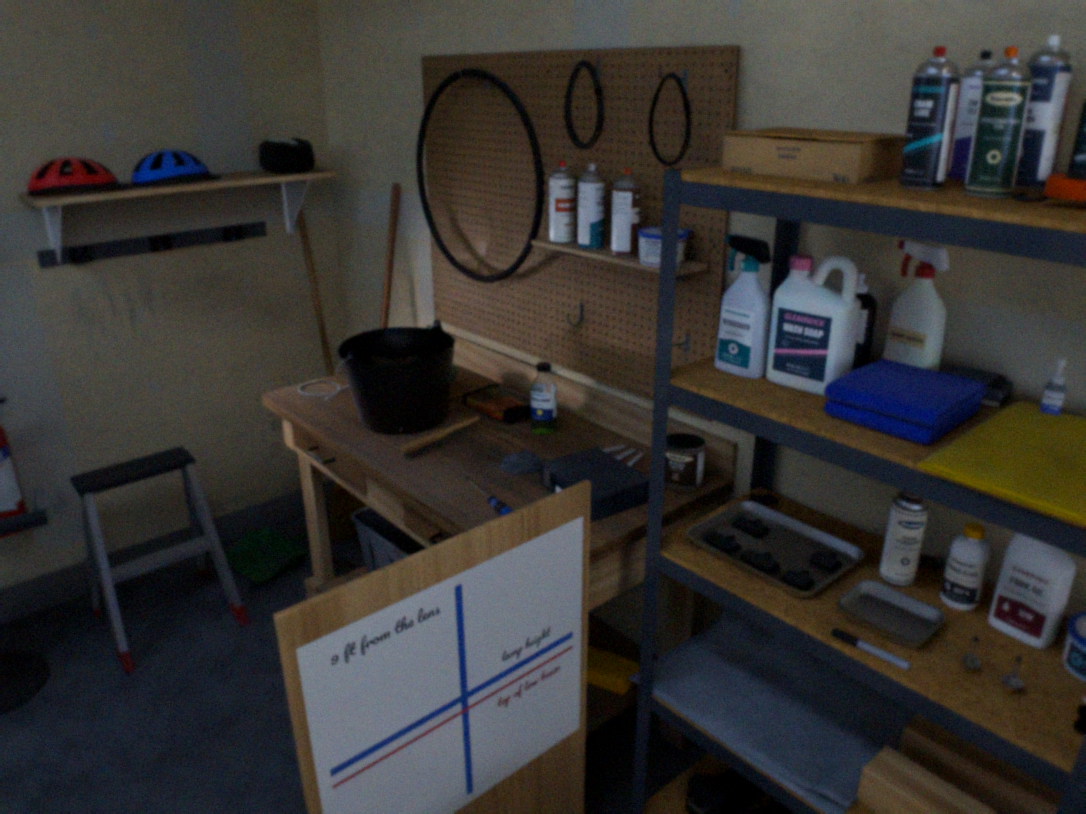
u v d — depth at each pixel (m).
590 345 2.293
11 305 2.634
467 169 2.522
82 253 2.721
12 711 2.476
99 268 2.784
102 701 2.529
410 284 2.994
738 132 1.416
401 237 2.962
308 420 2.397
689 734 1.778
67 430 2.860
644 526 1.844
